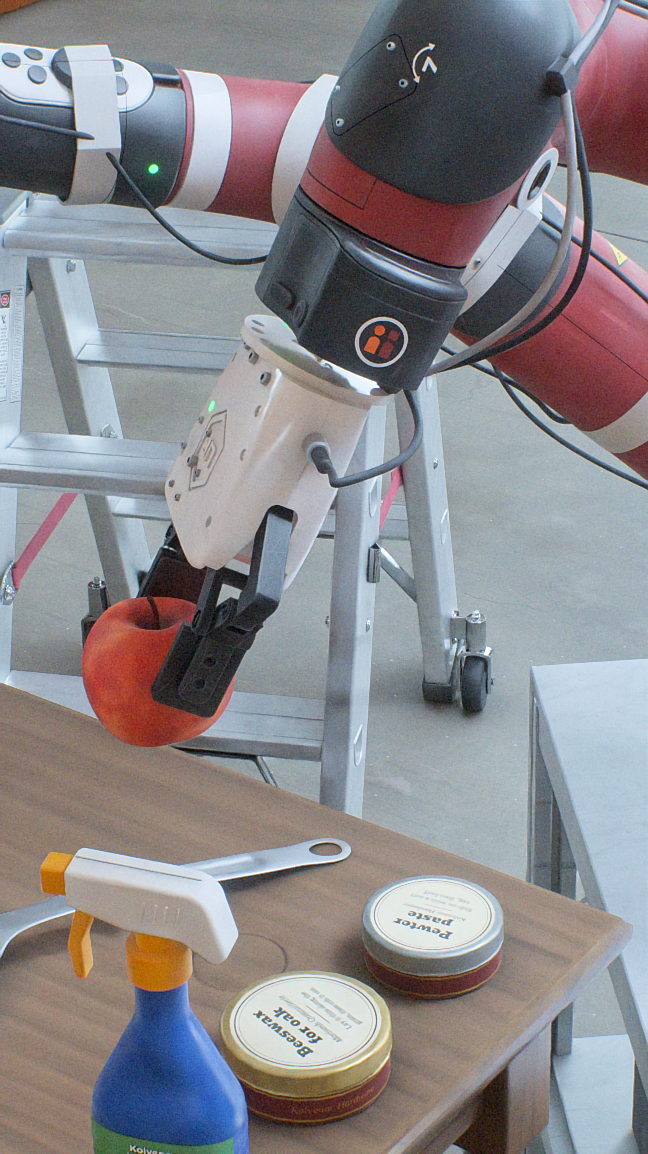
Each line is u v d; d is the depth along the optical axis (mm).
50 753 1812
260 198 1682
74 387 2967
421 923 1573
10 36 5837
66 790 1770
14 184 1640
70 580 3588
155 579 1252
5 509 2742
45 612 3510
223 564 1159
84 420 3007
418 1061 1510
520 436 3959
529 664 3361
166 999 1316
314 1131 1459
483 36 1089
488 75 1091
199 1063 1332
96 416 3034
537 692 2242
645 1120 2271
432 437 2976
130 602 1233
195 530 1169
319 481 1153
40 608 3520
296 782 3129
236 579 1174
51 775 1787
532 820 2321
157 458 2702
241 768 3159
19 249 2661
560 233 1581
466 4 1090
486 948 1557
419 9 1097
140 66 1649
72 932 1318
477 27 1089
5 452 2722
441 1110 1480
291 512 1160
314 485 1153
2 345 2688
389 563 3173
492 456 3901
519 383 1640
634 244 4644
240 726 2692
